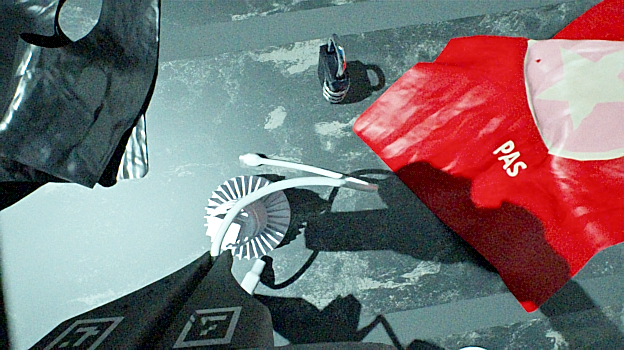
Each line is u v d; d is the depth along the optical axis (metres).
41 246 0.279
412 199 0.290
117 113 0.265
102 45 0.258
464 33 0.294
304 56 0.289
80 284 0.280
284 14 0.289
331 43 0.221
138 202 0.282
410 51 0.292
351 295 0.287
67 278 0.279
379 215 0.289
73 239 0.280
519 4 0.296
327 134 0.289
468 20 0.294
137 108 0.276
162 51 0.285
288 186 0.181
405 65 0.292
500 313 0.290
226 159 0.285
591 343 0.293
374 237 0.288
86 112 0.247
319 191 0.287
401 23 0.292
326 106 0.289
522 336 0.291
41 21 0.279
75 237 0.280
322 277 0.286
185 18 0.286
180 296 0.130
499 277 0.291
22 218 0.279
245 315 0.101
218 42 0.287
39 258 0.279
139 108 0.278
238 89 0.287
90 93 0.245
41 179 0.258
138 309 0.110
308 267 0.286
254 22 0.288
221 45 0.287
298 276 0.286
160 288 0.127
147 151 0.283
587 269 0.294
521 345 0.291
